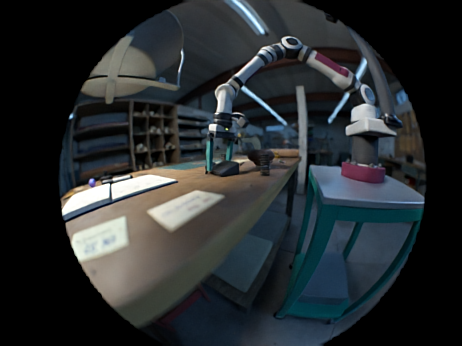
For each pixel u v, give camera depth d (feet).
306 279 0.807
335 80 0.793
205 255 0.278
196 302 1.659
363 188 0.672
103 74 0.183
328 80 7.192
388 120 0.443
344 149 19.724
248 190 0.697
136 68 0.319
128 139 5.155
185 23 2.211
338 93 8.827
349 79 0.672
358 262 1.951
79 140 2.275
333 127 19.953
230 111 1.071
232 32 3.494
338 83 0.796
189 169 1.666
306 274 0.798
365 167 0.783
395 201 0.372
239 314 1.461
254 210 0.532
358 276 1.543
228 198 0.593
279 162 1.981
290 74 7.606
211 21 2.500
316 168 1.579
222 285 1.712
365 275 1.438
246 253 2.305
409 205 0.277
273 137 27.355
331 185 0.817
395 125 0.410
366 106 0.680
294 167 1.773
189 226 0.363
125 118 4.764
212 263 0.303
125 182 0.917
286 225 3.490
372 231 2.811
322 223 0.667
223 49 4.885
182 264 0.217
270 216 3.870
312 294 1.078
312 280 1.318
